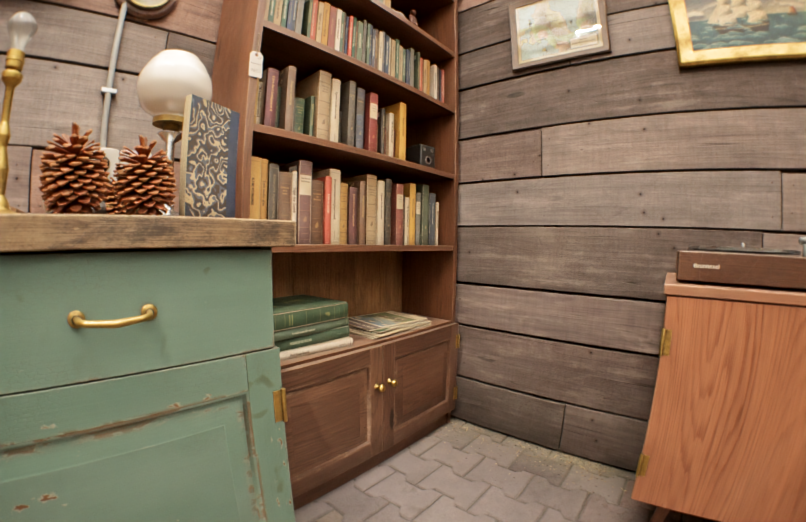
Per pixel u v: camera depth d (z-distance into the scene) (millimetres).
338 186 1044
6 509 244
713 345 583
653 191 996
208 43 895
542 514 913
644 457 668
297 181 931
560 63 1154
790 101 692
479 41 1360
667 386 643
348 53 1021
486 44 1340
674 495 618
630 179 1041
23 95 555
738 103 796
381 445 1147
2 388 260
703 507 573
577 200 1163
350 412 1034
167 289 414
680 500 608
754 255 544
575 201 1168
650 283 1017
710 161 873
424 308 1556
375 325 1241
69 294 321
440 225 1479
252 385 514
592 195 1128
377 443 1131
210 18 884
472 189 1437
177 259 422
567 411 1211
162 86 579
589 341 1156
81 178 340
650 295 1019
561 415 1225
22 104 557
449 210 1446
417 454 1258
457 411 1534
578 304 1179
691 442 604
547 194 1233
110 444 356
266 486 532
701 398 596
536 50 1199
